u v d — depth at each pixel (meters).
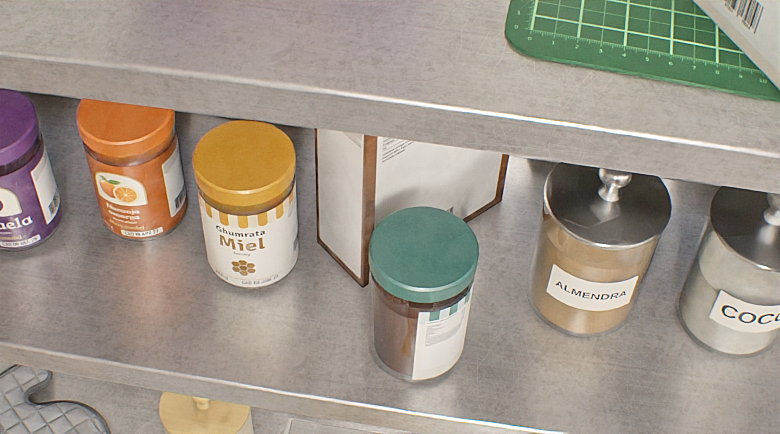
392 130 0.566
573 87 0.559
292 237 0.831
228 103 0.571
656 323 0.841
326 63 0.566
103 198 0.846
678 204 0.921
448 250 0.730
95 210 0.900
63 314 0.831
